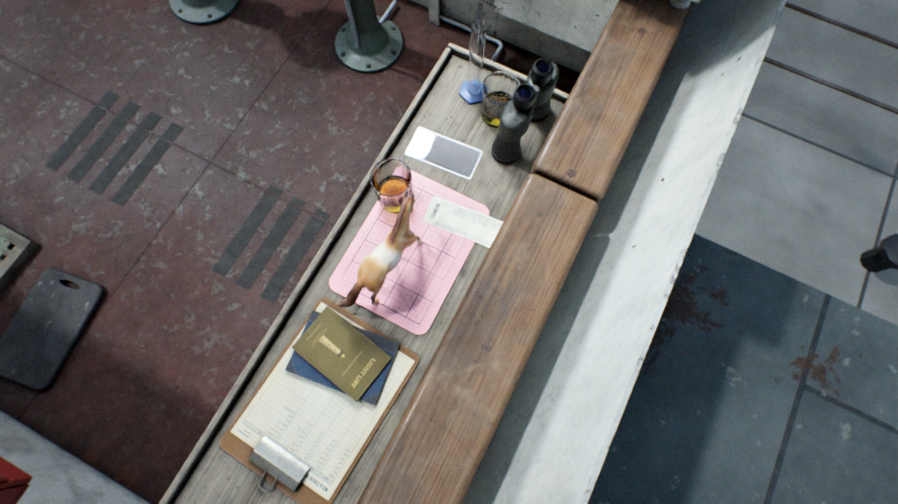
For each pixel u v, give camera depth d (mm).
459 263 977
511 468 717
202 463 869
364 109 2071
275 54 2150
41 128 2034
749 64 744
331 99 2085
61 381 1737
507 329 682
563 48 2052
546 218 731
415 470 628
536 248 717
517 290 699
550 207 737
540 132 1069
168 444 1678
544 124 1075
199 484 859
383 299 955
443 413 649
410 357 922
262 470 863
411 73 2126
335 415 889
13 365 1725
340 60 2134
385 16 2172
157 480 1645
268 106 2072
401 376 910
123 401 1719
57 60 2132
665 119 894
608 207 886
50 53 2142
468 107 1086
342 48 2129
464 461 632
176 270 1859
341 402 896
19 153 1999
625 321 680
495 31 2155
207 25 2192
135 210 1930
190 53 2148
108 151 2005
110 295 1827
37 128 2034
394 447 636
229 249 1884
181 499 852
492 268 708
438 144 1057
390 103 2081
